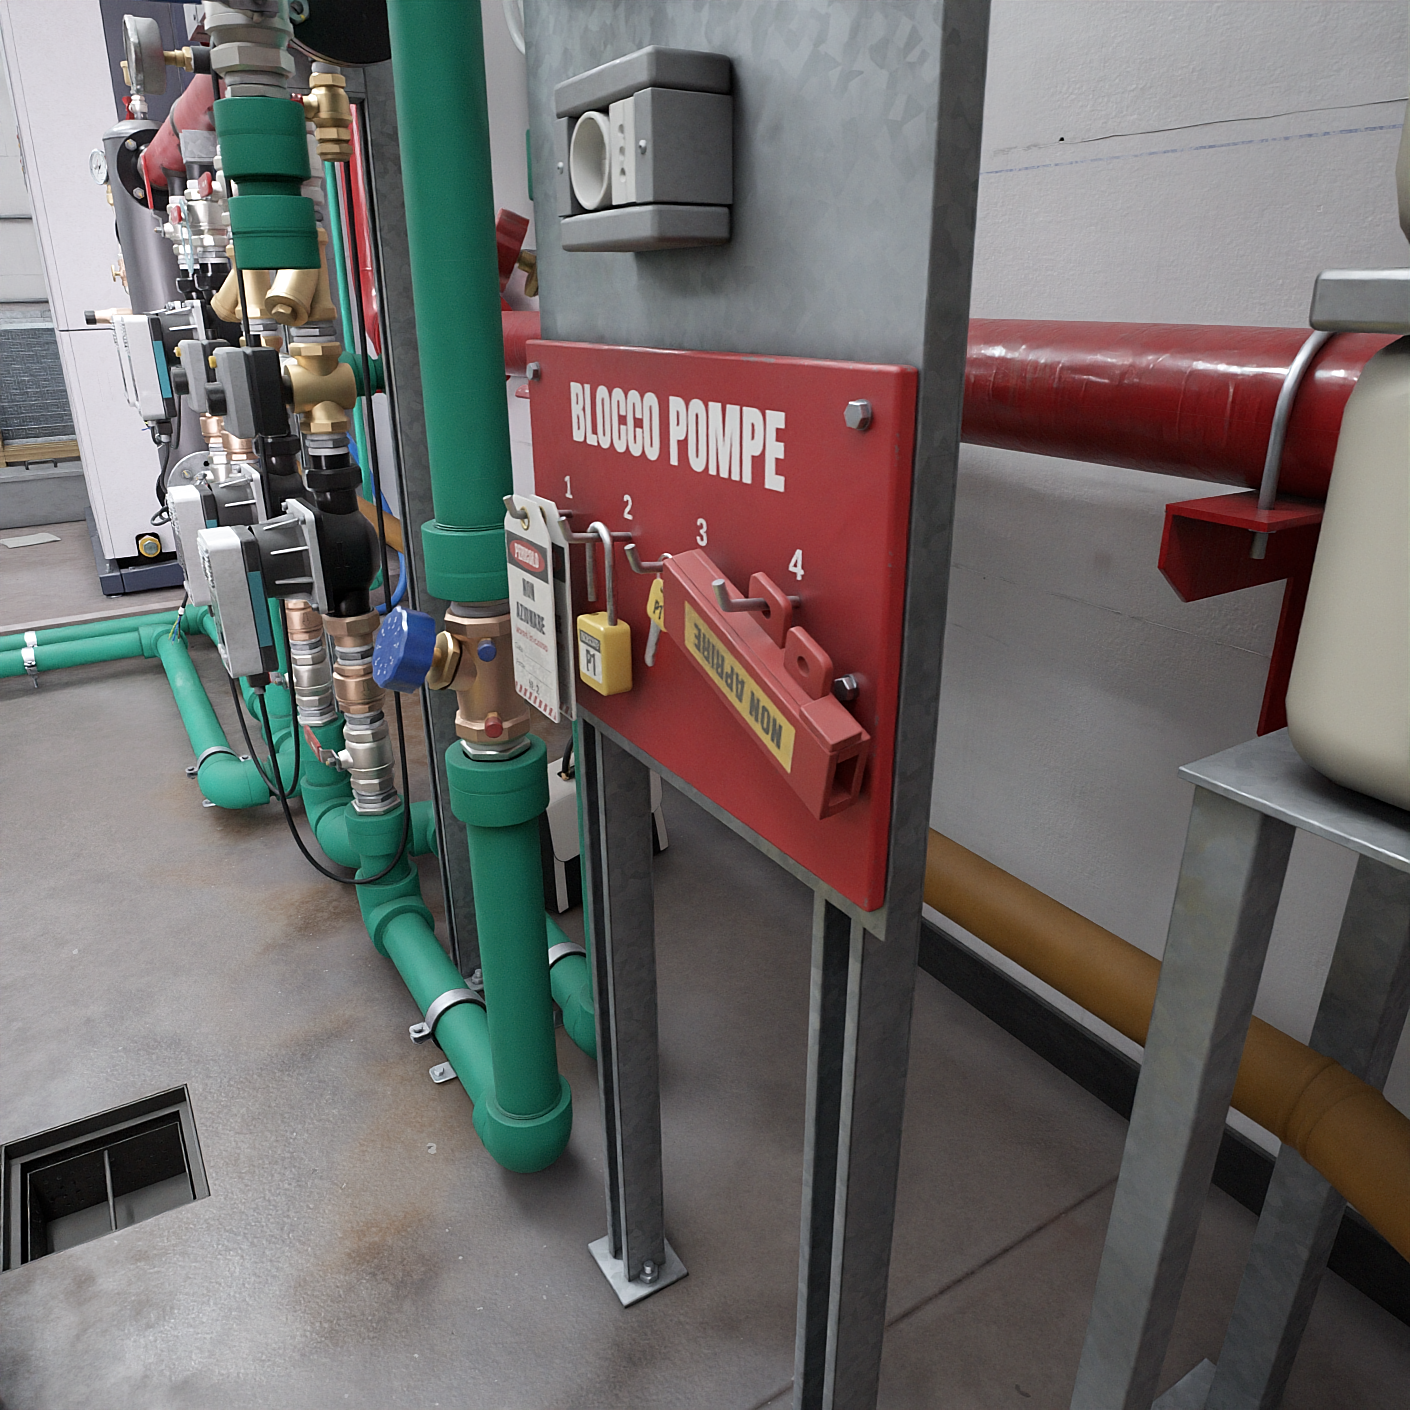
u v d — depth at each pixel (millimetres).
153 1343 916
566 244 550
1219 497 729
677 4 495
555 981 1278
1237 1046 442
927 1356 903
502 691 844
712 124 471
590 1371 894
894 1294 962
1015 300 1083
